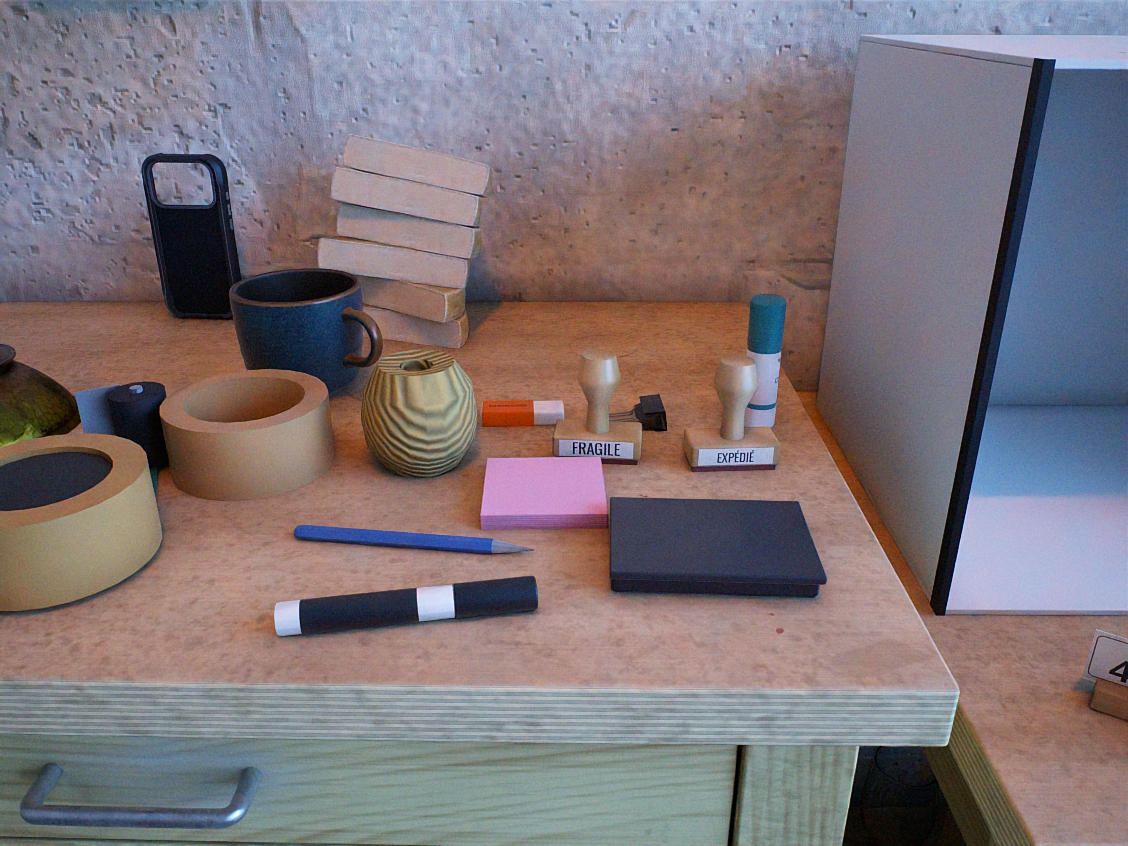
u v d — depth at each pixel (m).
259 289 0.755
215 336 0.882
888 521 0.745
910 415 0.697
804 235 0.949
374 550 0.539
